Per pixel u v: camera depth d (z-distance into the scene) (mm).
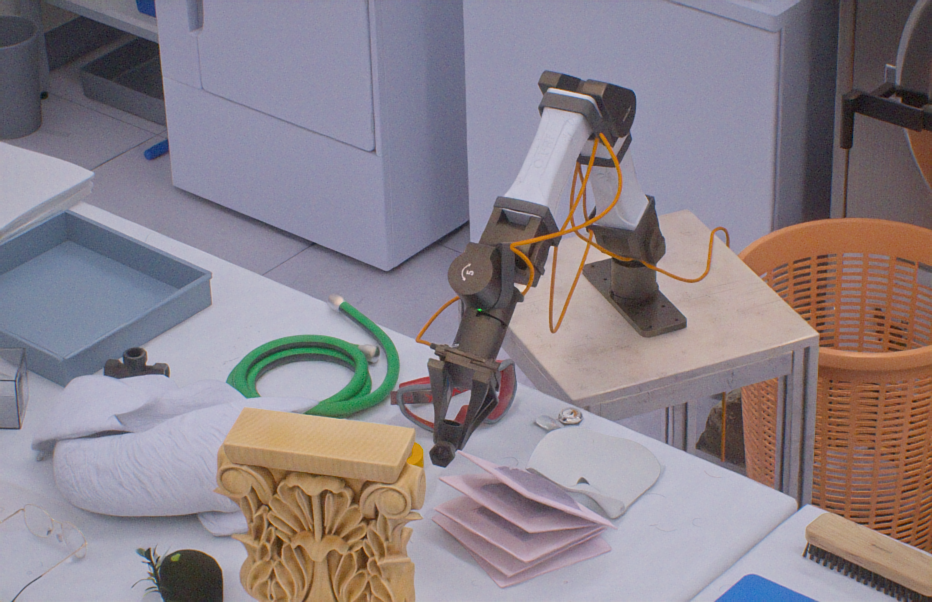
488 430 3483
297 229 5579
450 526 3277
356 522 3048
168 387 3453
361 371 3549
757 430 4337
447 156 5492
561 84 3449
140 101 6074
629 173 3609
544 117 3424
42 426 3412
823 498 4301
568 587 3199
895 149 4530
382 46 5212
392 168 5359
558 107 3417
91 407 3358
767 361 3688
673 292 3804
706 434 4901
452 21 5363
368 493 3013
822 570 3214
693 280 3764
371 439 3021
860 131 4562
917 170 4415
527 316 3760
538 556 3181
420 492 3027
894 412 4590
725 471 3392
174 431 3270
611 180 3584
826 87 4786
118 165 5916
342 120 5342
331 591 3108
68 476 3307
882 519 4312
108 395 3380
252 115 5518
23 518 3347
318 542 3072
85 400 3383
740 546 3264
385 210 5385
